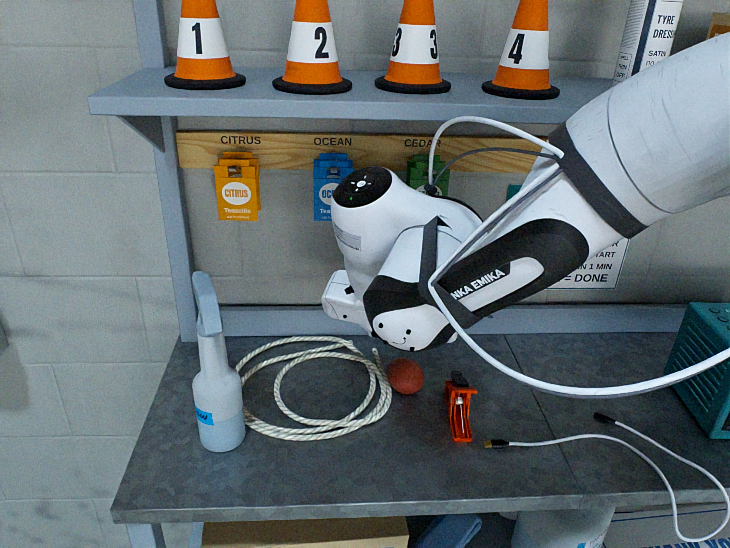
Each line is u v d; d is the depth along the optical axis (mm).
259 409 899
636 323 1130
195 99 633
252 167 830
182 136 885
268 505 736
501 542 1122
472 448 840
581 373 1014
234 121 913
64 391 1153
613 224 415
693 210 1051
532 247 432
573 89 787
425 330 545
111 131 907
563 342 1101
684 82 352
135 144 920
